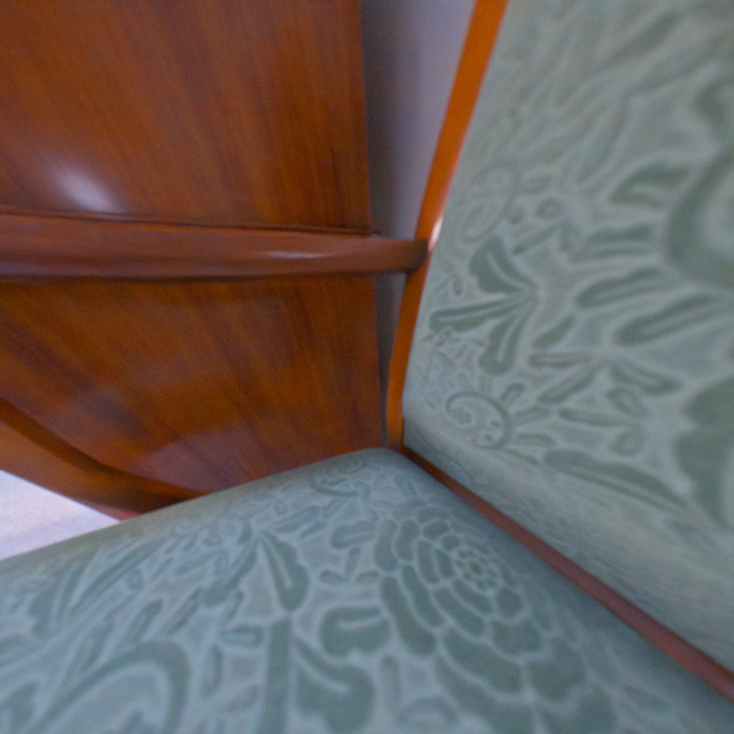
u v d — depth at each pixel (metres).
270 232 0.204
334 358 0.348
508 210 0.086
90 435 0.242
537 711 0.063
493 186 0.089
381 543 0.110
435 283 0.126
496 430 0.112
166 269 0.111
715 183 0.051
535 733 0.059
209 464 0.340
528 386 0.094
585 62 0.063
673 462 0.066
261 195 0.206
